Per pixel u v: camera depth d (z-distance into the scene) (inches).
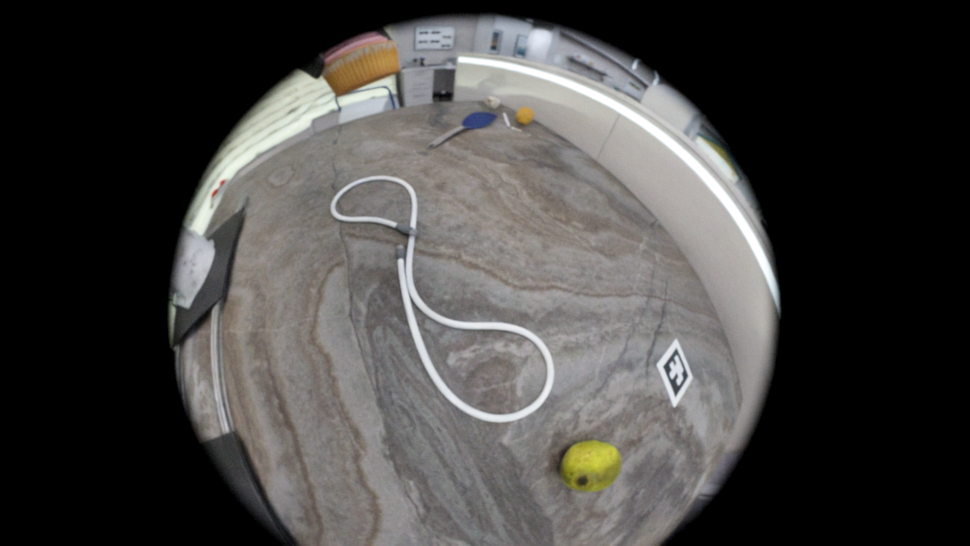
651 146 14.13
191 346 6.82
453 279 11.34
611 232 14.68
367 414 8.34
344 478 6.89
